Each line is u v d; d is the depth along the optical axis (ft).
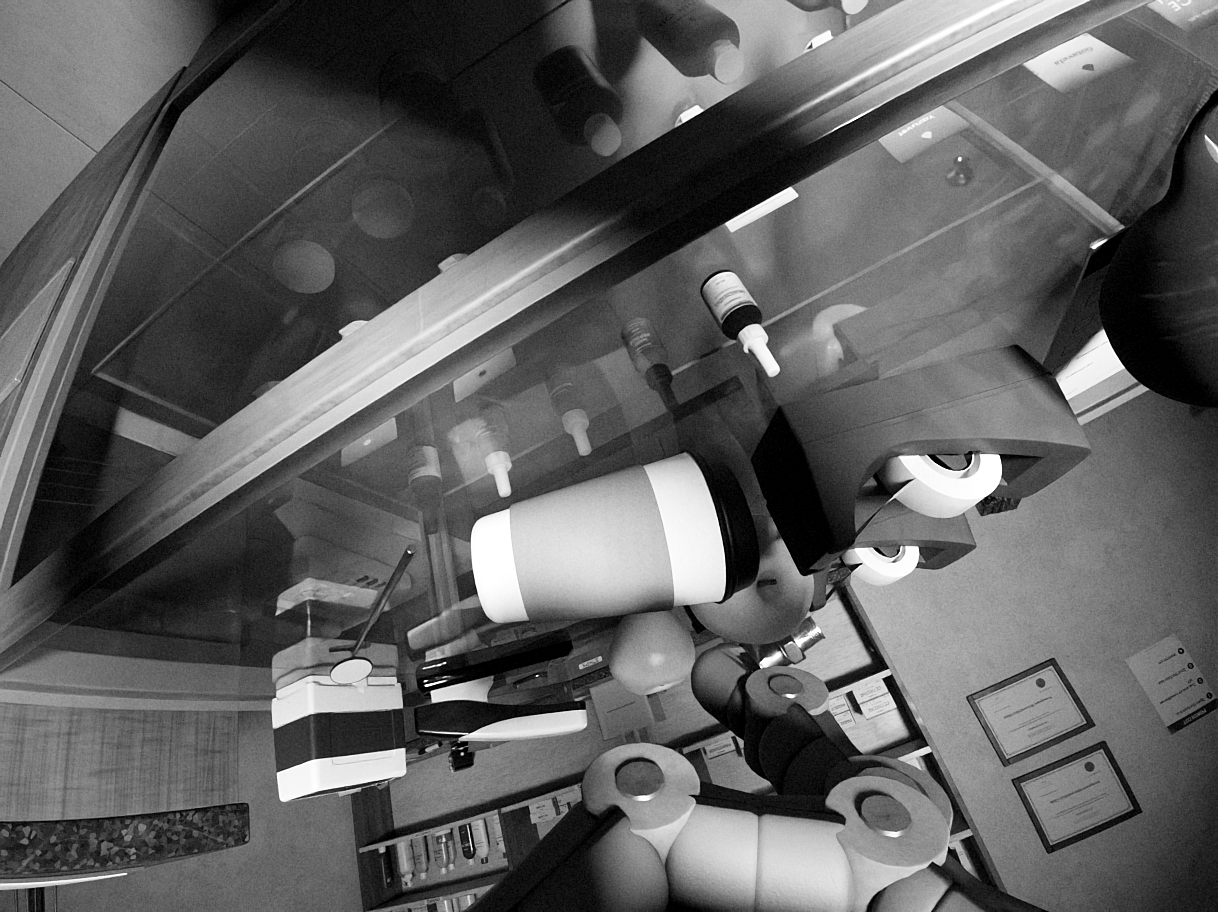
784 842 0.169
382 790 7.287
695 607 0.963
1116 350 0.633
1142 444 5.403
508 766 6.867
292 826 5.992
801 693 0.297
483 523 0.658
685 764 0.206
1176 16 0.756
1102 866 4.106
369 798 7.025
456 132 1.550
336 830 6.478
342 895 6.053
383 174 1.611
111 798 0.907
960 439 0.693
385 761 1.145
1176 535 4.930
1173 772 4.154
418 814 7.075
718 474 0.649
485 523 0.657
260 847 5.517
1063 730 4.720
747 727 0.304
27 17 1.951
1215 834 3.740
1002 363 0.769
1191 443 5.172
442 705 1.363
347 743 1.085
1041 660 5.065
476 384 1.079
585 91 1.347
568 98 1.364
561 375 1.632
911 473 0.719
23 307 1.516
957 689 5.291
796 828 0.172
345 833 6.568
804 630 1.299
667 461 0.689
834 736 0.266
